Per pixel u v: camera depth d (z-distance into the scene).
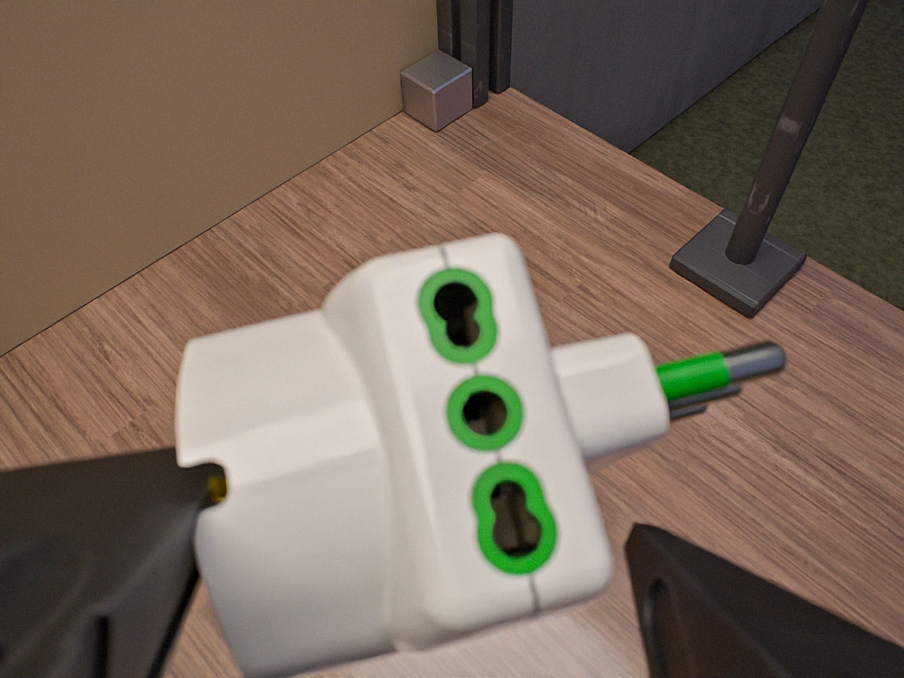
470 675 0.332
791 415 0.407
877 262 1.477
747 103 1.778
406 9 0.512
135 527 0.068
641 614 0.100
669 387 0.092
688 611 0.087
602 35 1.311
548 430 0.080
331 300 0.091
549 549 0.077
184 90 0.425
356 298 0.085
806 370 0.424
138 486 0.078
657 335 0.441
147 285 0.470
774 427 0.403
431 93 0.526
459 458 0.079
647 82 1.539
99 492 0.074
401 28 0.519
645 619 0.099
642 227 0.493
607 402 0.086
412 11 0.517
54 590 0.057
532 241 0.487
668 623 0.093
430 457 0.079
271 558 0.079
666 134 1.716
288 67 0.468
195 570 0.088
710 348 0.434
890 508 0.375
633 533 0.109
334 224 0.499
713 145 1.691
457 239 0.489
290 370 0.087
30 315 0.437
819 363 0.427
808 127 0.373
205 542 0.078
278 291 0.465
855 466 0.389
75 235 0.428
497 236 0.088
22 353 0.440
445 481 0.078
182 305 0.460
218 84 0.439
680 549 0.100
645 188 0.514
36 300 0.434
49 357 0.438
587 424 0.085
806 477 0.386
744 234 0.437
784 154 0.387
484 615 0.075
